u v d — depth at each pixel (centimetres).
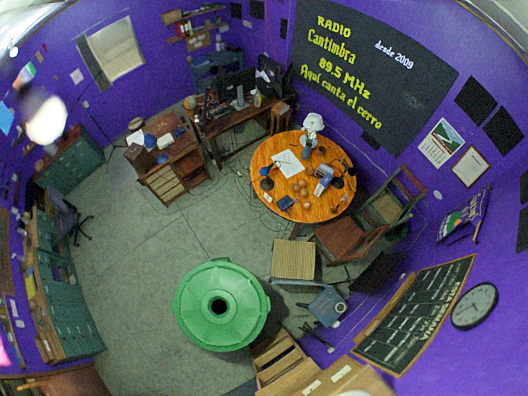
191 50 273.2
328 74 201.8
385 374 61.9
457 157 126.7
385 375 61.2
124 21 456.5
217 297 136.9
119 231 241.7
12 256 109.2
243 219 252.1
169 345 186.4
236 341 123.9
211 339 123.9
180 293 136.6
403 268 158.5
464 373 26.5
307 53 203.5
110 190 267.7
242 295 138.2
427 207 186.5
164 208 256.8
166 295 211.6
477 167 109.6
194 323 128.3
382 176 228.7
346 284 219.3
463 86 86.4
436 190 165.6
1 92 78.2
